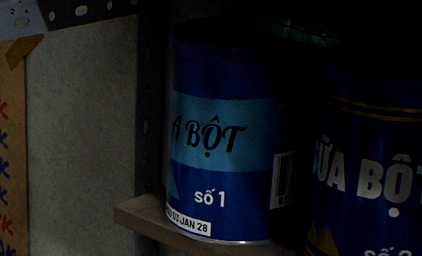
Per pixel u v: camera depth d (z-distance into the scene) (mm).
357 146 616
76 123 1065
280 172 733
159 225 802
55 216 1151
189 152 746
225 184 735
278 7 689
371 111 602
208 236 758
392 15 649
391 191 612
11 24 776
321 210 660
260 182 731
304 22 665
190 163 748
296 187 752
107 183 1047
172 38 738
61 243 1156
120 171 1022
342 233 645
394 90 586
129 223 835
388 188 612
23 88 1128
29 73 1117
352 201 631
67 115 1076
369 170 615
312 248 679
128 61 964
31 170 1169
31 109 1133
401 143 598
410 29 634
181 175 761
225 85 705
